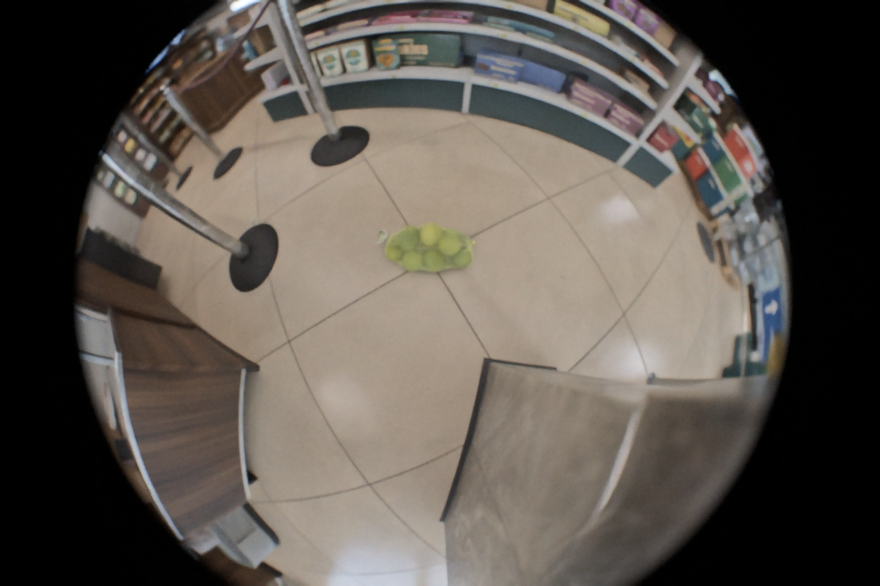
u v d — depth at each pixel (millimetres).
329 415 606
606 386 237
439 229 650
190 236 807
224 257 755
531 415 287
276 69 653
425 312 690
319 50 562
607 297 695
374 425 601
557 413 223
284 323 681
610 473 98
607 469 104
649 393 101
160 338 285
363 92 852
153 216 954
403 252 686
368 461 567
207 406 344
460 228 761
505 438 347
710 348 591
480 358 653
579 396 193
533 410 286
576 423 179
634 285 705
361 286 712
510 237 752
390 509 513
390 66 685
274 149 928
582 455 146
